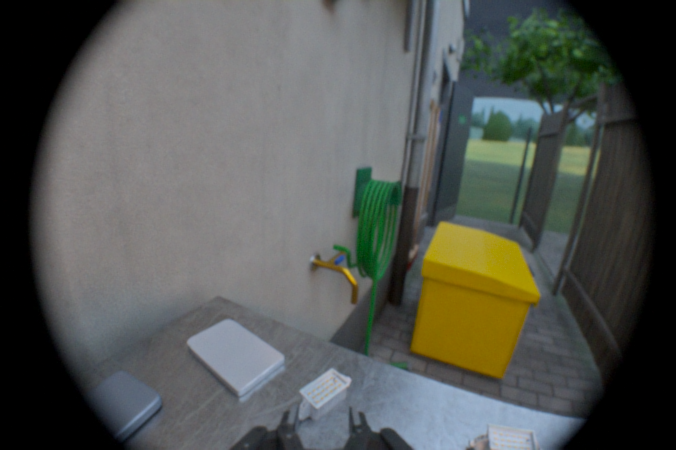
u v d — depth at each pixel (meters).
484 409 0.294
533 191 3.882
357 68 0.909
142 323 0.388
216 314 0.434
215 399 0.286
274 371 0.336
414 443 0.255
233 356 0.339
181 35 0.360
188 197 0.432
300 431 0.262
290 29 0.570
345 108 0.884
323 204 0.866
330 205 0.914
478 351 1.368
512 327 1.267
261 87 0.532
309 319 0.926
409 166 1.770
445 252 1.481
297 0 0.567
